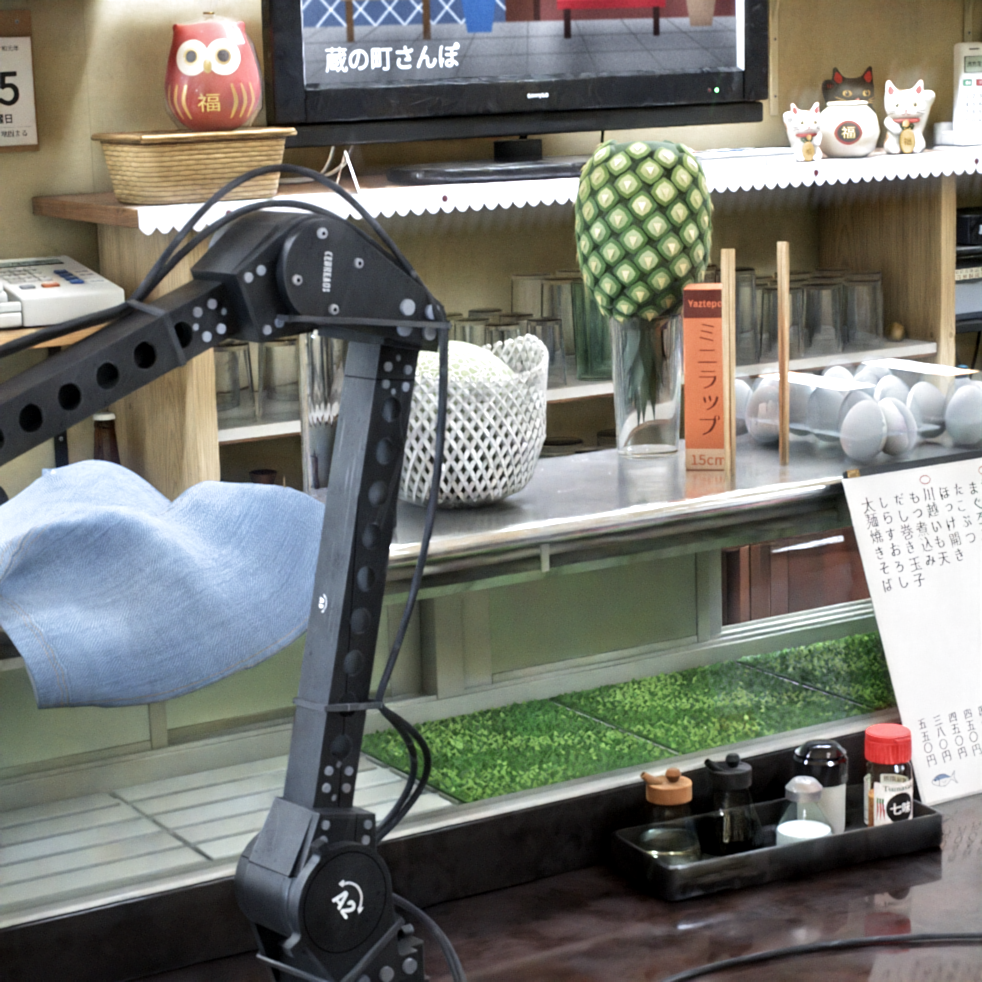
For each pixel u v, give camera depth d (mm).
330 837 1466
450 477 2028
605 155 2219
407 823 1886
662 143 2229
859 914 1850
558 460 2289
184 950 1781
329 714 1473
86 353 1332
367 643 1486
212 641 1797
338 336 1476
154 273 1387
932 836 1988
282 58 2999
